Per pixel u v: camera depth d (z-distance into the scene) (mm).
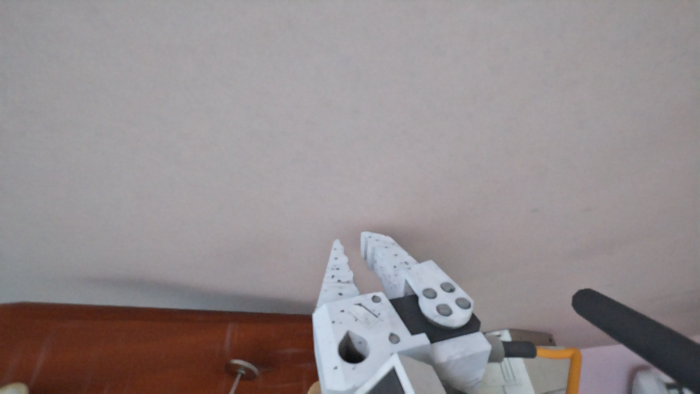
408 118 124
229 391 252
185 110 112
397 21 90
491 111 124
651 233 258
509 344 125
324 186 161
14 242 188
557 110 126
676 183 186
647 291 476
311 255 243
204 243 210
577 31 97
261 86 106
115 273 245
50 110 108
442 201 184
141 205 164
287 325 317
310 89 108
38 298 285
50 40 87
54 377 189
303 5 84
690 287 474
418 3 86
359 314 121
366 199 175
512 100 119
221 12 84
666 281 424
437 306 122
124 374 212
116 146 125
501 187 175
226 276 271
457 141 138
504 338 743
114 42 89
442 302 123
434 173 158
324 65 100
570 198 193
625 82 116
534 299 464
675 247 295
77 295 286
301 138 129
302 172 149
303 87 107
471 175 162
